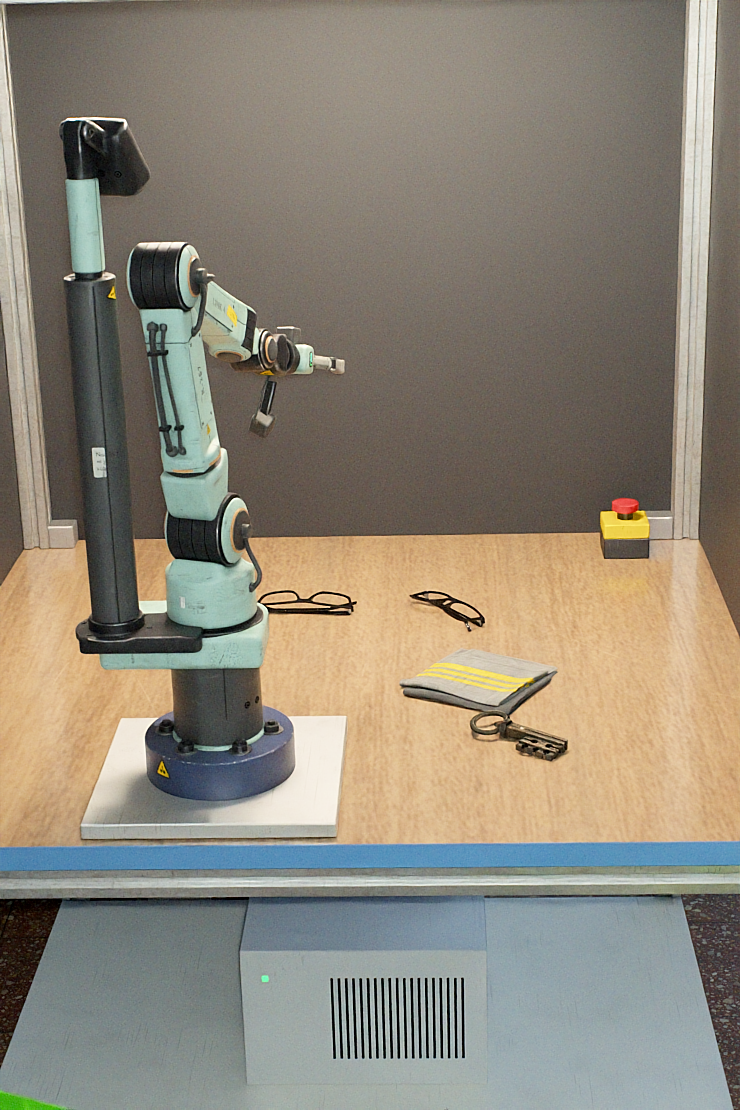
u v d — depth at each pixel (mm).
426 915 2619
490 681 2356
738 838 1969
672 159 2715
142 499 2921
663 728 2231
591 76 2679
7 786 2132
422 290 2793
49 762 2188
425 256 2776
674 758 2153
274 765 2059
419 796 2080
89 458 1934
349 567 2795
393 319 2810
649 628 2533
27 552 2899
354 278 2791
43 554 2888
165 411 1920
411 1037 2581
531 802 2059
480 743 2205
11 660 2487
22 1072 2660
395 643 2507
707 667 2401
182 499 1966
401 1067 2599
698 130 2670
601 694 2330
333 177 2740
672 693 2327
